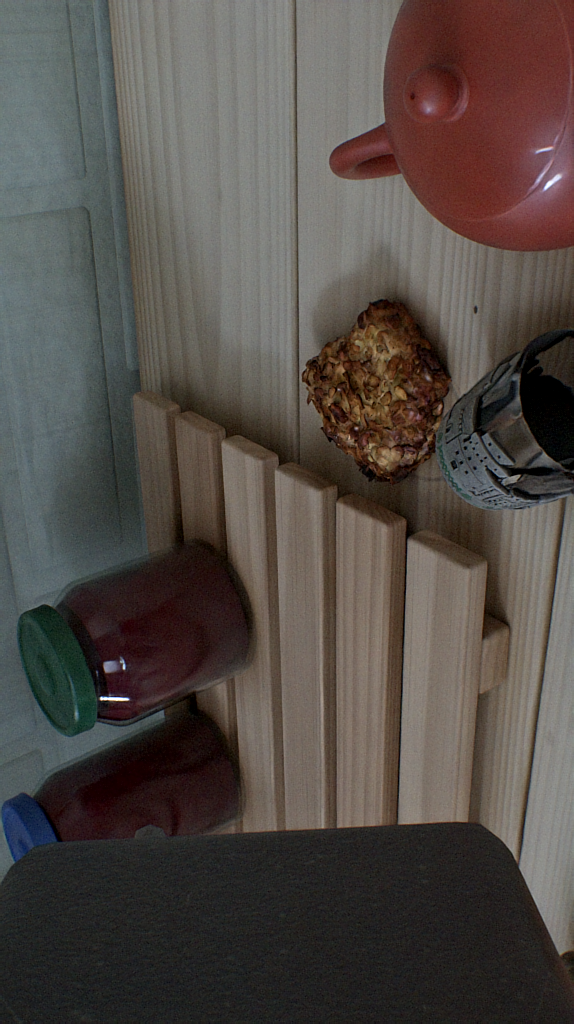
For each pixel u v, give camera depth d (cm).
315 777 49.6
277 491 44.7
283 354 46.2
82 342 56.3
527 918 5.1
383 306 38.2
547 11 23.3
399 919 5.1
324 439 45.5
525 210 25.8
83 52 50.7
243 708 53.9
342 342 40.1
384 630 41.3
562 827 40.0
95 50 51.0
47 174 51.6
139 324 56.7
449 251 35.9
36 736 64.7
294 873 5.6
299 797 51.6
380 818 45.9
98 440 59.3
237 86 43.1
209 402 52.9
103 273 55.8
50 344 55.1
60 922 5.2
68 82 50.6
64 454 58.2
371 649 42.3
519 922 5.0
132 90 50.1
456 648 37.7
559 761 39.0
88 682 45.1
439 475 39.9
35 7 48.3
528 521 36.6
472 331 36.2
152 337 55.9
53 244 53.1
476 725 42.6
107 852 6.0
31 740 64.6
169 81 47.2
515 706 40.2
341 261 40.9
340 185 39.6
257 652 50.7
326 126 39.3
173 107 47.6
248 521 47.6
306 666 47.1
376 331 37.9
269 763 53.2
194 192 48.3
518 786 41.5
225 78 43.7
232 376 50.3
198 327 51.6
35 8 48.3
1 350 53.7
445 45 25.3
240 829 60.1
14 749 64.0
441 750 40.4
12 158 50.2
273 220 43.8
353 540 41.1
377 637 41.7
